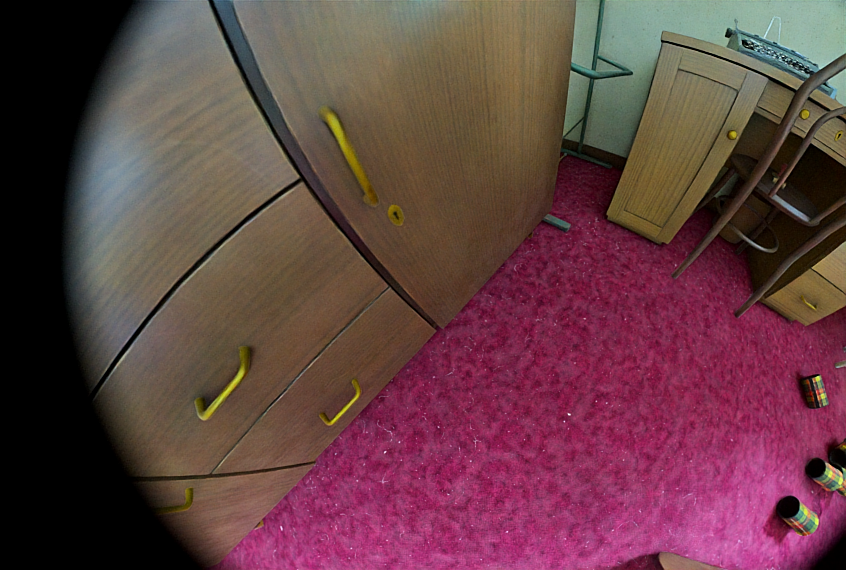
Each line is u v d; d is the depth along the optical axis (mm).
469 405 476
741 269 692
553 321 630
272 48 66
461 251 394
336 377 242
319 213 157
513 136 356
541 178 547
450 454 388
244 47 56
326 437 252
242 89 64
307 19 71
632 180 679
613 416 432
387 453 373
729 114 347
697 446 327
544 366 541
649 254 783
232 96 61
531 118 373
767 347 449
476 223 393
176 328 57
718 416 363
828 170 296
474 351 576
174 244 54
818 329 410
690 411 397
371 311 264
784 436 238
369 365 300
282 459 165
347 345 244
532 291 703
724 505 189
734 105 324
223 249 90
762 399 345
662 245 812
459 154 276
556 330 610
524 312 654
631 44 720
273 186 113
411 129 199
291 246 143
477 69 220
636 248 807
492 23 192
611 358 539
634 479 312
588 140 1256
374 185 195
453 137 252
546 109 400
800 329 444
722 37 443
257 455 125
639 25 632
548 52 305
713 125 398
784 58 209
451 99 218
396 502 288
